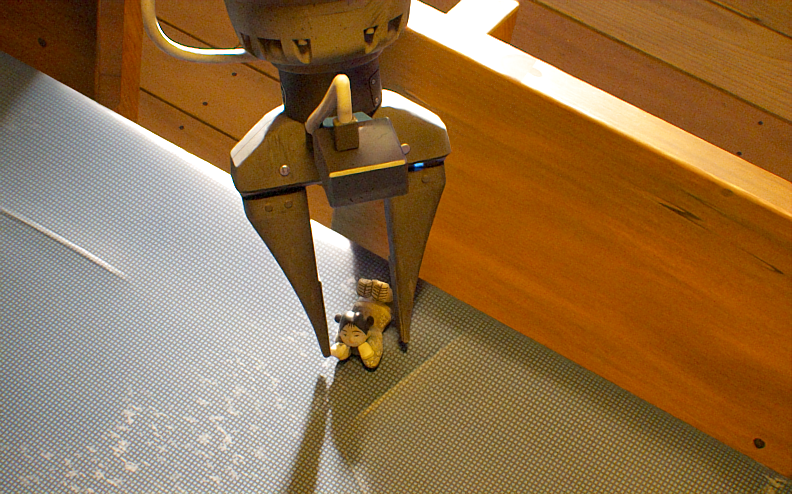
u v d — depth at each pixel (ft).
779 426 3.478
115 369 3.296
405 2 2.956
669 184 3.285
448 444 3.228
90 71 4.082
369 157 2.847
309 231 3.158
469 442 3.232
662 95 7.205
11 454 3.175
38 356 3.306
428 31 3.422
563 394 3.296
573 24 7.431
